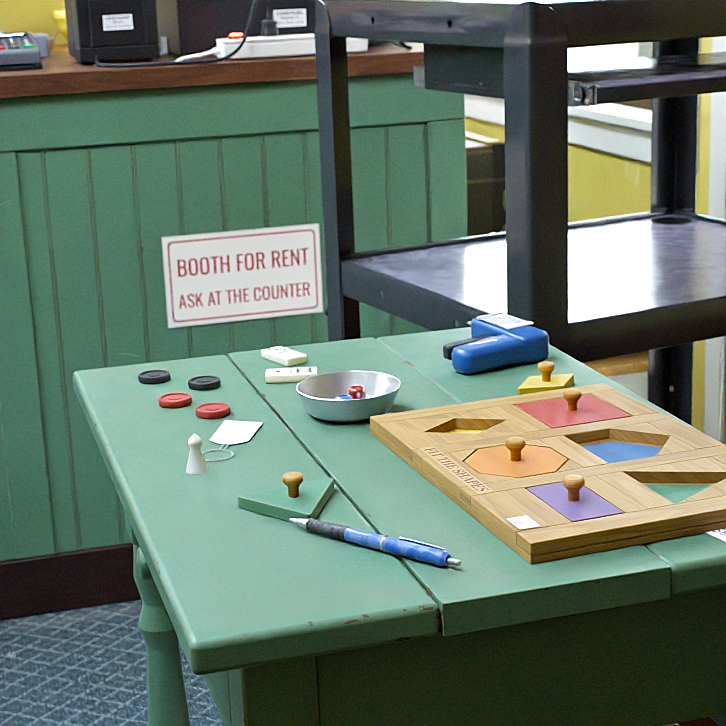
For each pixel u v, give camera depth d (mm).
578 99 1728
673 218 2517
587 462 1094
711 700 1029
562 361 1418
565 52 1723
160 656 1475
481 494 1038
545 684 987
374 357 1458
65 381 2601
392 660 949
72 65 2611
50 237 2531
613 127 3213
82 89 2467
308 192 2642
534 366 1405
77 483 2649
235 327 2663
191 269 2611
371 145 2653
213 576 956
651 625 999
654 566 945
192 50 2697
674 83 1755
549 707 992
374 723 957
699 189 2914
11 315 2538
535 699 987
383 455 1173
